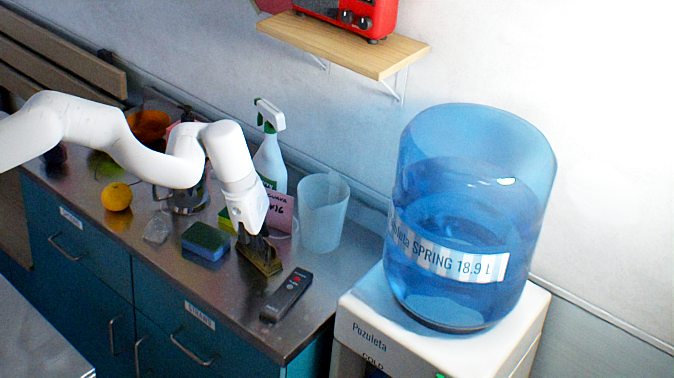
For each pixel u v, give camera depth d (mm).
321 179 1734
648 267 1279
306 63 1655
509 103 1349
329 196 1630
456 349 1263
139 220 1642
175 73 1994
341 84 1607
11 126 1202
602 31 1191
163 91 2054
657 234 1247
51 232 1823
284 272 1528
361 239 1640
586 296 1381
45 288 1973
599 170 1277
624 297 1329
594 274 1354
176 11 1899
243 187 1379
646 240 1264
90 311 1830
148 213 1666
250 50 1763
